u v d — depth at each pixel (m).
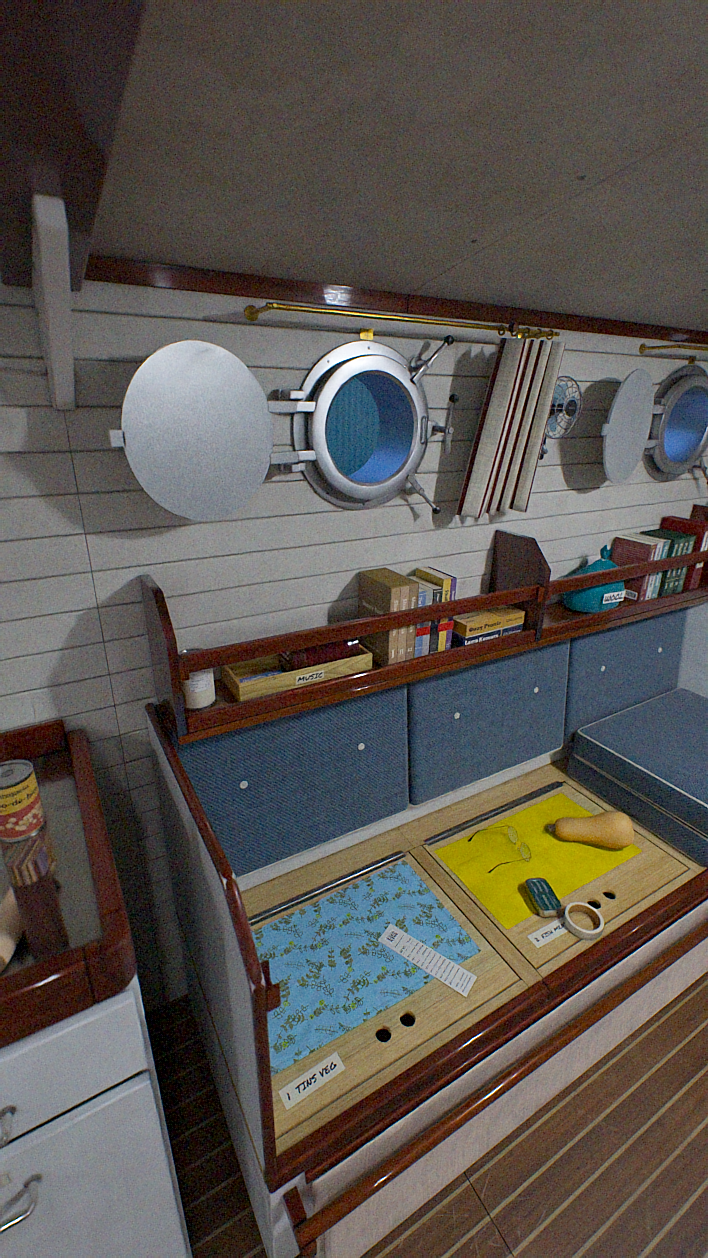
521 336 1.375
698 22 0.510
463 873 1.544
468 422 1.391
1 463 0.939
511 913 1.429
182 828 1.047
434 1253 1.109
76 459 0.992
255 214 0.813
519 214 0.871
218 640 1.253
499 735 1.734
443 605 1.301
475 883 1.516
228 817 1.317
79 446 0.987
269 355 1.097
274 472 1.184
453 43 0.518
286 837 1.414
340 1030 1.158
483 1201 1.182
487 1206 1.175
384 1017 1.184
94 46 0.426
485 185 0.777
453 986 1.247
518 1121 1.218
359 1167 1.035
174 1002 1.563
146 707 1.206
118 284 0.935
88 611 1.092
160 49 0.504
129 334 0.967
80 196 0.634
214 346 0.948
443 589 1.363
